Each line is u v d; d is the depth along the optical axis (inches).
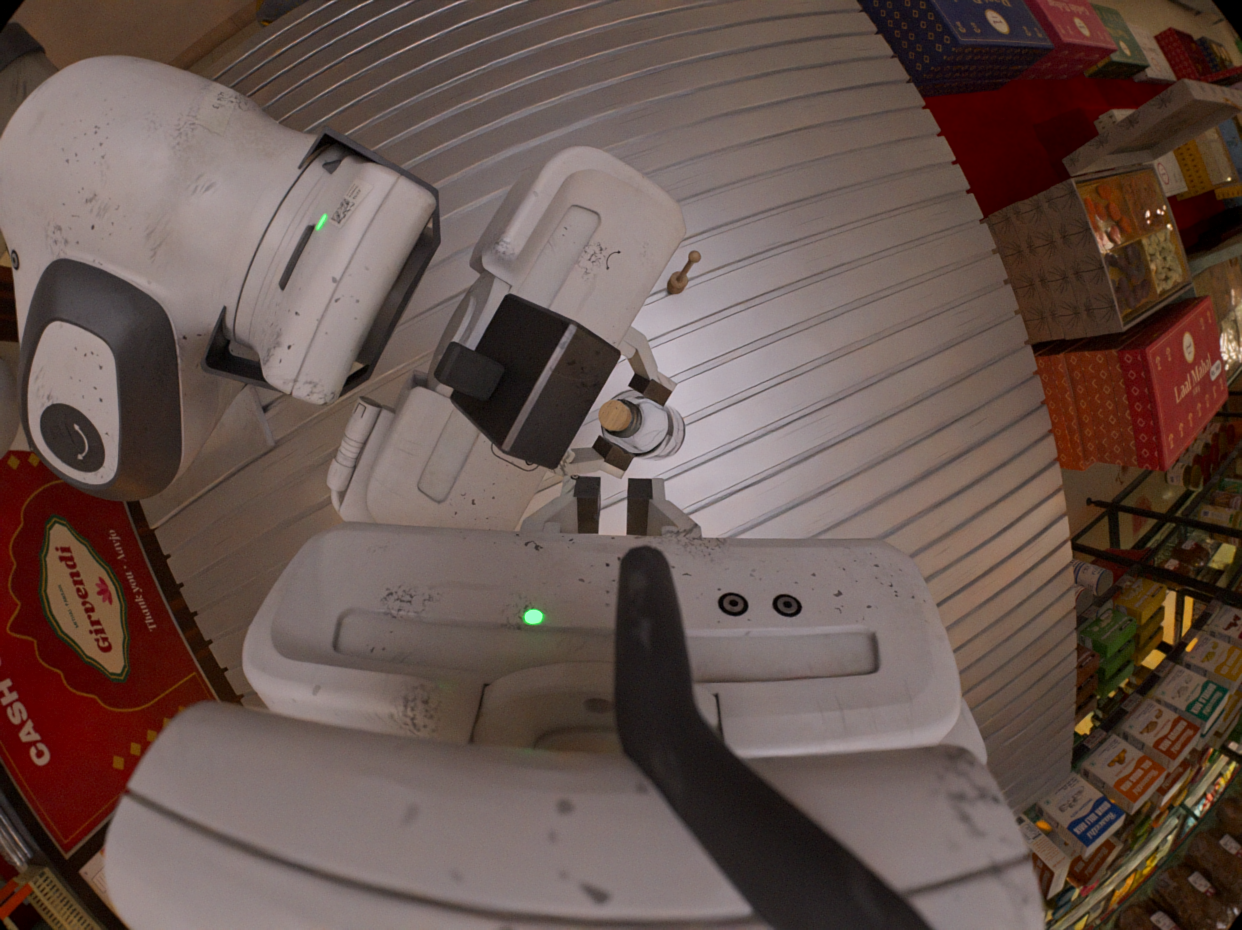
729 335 20.88
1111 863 26.90
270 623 4.05
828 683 4.04
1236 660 22.15
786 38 19.07
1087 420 23.70
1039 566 23.21
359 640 4.42
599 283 7.88
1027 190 27.62
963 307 21.18
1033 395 21.94
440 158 19.27
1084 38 19.16
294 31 17.49
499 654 4.43
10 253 3.13
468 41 18.45
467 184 19.51
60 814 19.58
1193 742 20.83
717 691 4.02
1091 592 46.60
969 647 23.50
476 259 7.78
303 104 18.32
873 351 21.25
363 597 4.80
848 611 4.78
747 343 20.96
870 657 4.36
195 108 3.67
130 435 4.77
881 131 19.90
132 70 3.03
